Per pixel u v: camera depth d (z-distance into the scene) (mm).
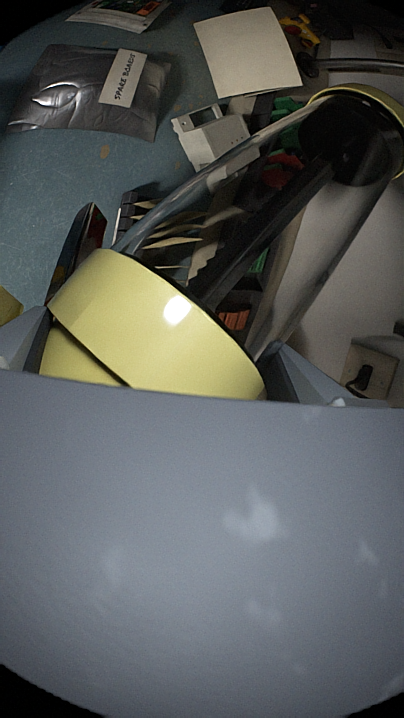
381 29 260
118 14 115
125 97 195
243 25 186
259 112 339
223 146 290
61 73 141
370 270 476
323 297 538
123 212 275
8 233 205
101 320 59
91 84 164
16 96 134
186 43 217
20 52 86
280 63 227
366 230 471
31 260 233
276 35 189
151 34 179
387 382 442
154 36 184
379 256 462
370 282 478
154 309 60
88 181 243
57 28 87
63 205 235
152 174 290
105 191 261
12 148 168
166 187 310
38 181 205
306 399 74
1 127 145
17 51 80
